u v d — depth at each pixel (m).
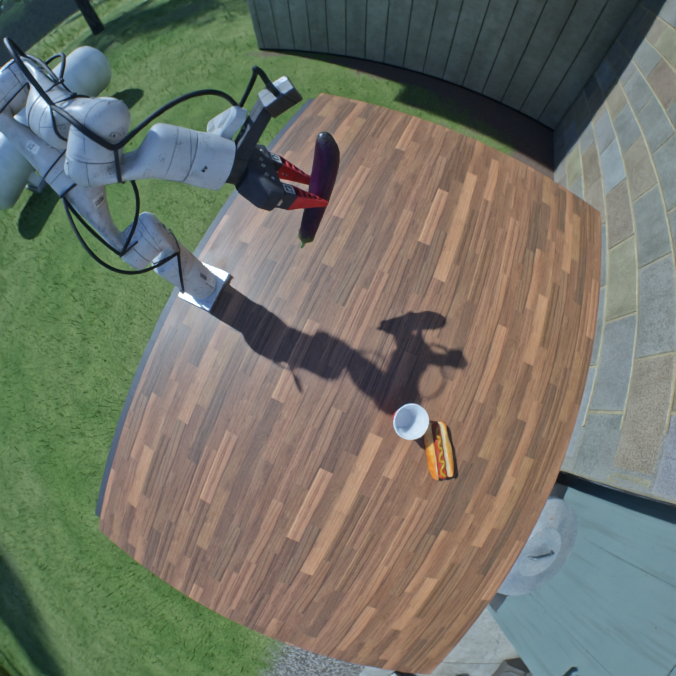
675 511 0.461
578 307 0.753
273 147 0.890
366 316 0.761
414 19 1.477
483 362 0.730
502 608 0.985
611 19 0.600
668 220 0.605
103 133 0.182
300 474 0.687
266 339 0.755
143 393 0.733
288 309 0.769
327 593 0.614
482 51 1.527
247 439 0.706
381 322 0.757
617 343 0.828
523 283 0.770
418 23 1.504
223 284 0.775
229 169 0.309
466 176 0.847
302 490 0.679
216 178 0.310
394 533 0.649
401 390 0.723
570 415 0.690
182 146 0.255
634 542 0.567
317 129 0.899
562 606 0.678
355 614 0.596
